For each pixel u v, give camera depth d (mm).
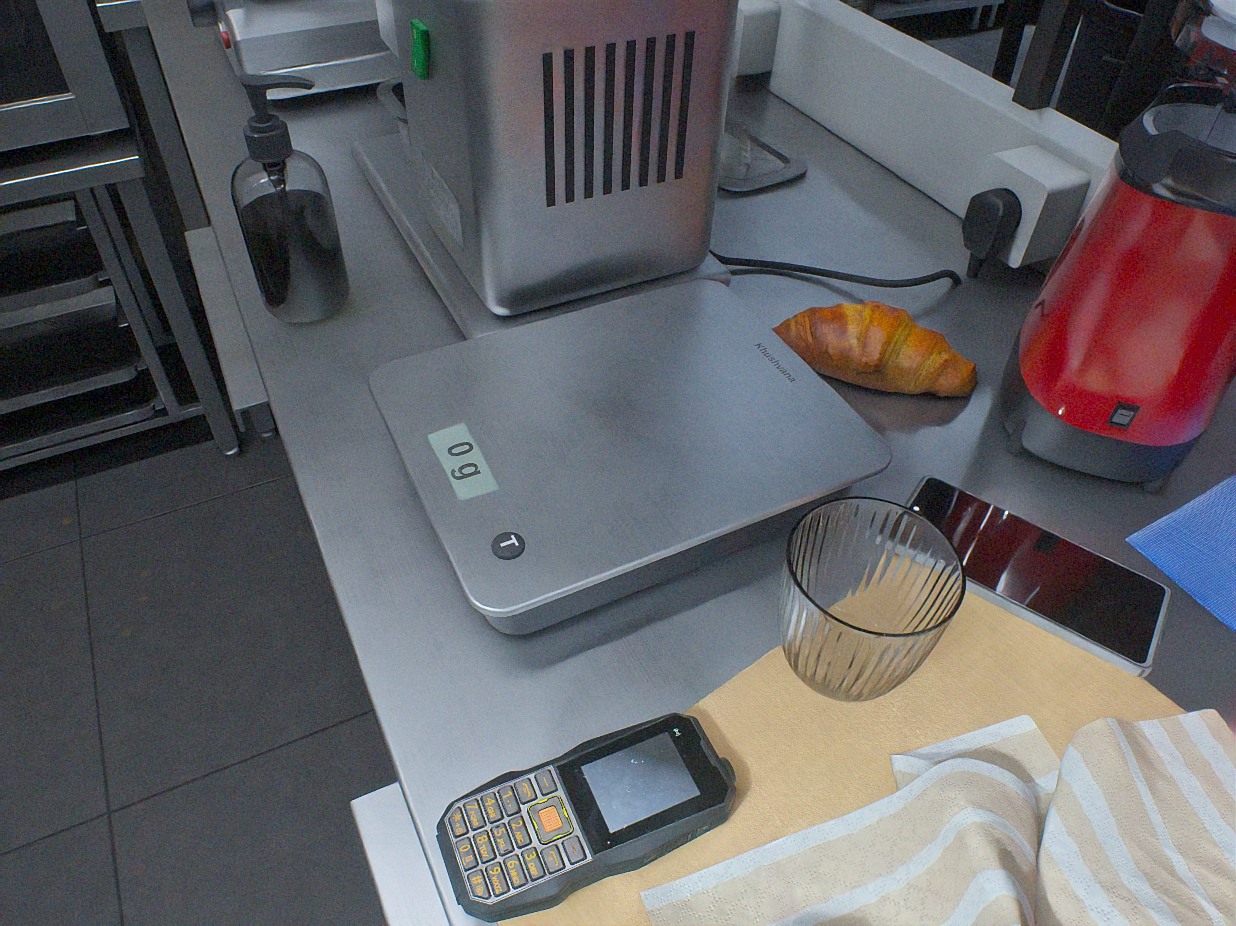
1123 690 464
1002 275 761
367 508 548
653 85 559
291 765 1361
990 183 723
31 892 1208
